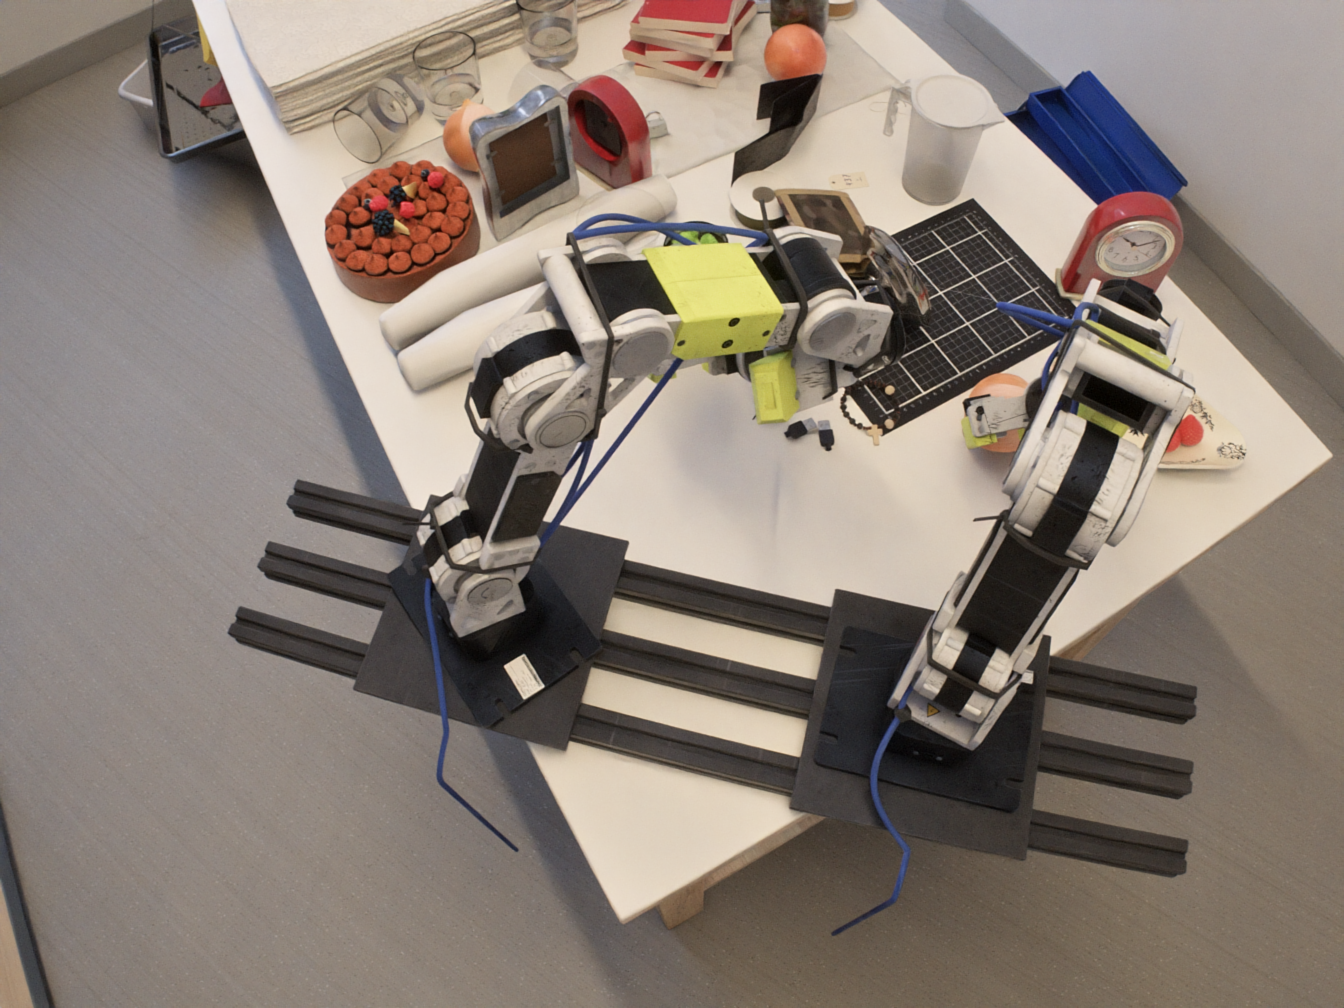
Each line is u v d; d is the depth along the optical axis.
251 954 1.600
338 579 0.933
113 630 1.899
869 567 0.961
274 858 1.683
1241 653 1.825
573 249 0.606
